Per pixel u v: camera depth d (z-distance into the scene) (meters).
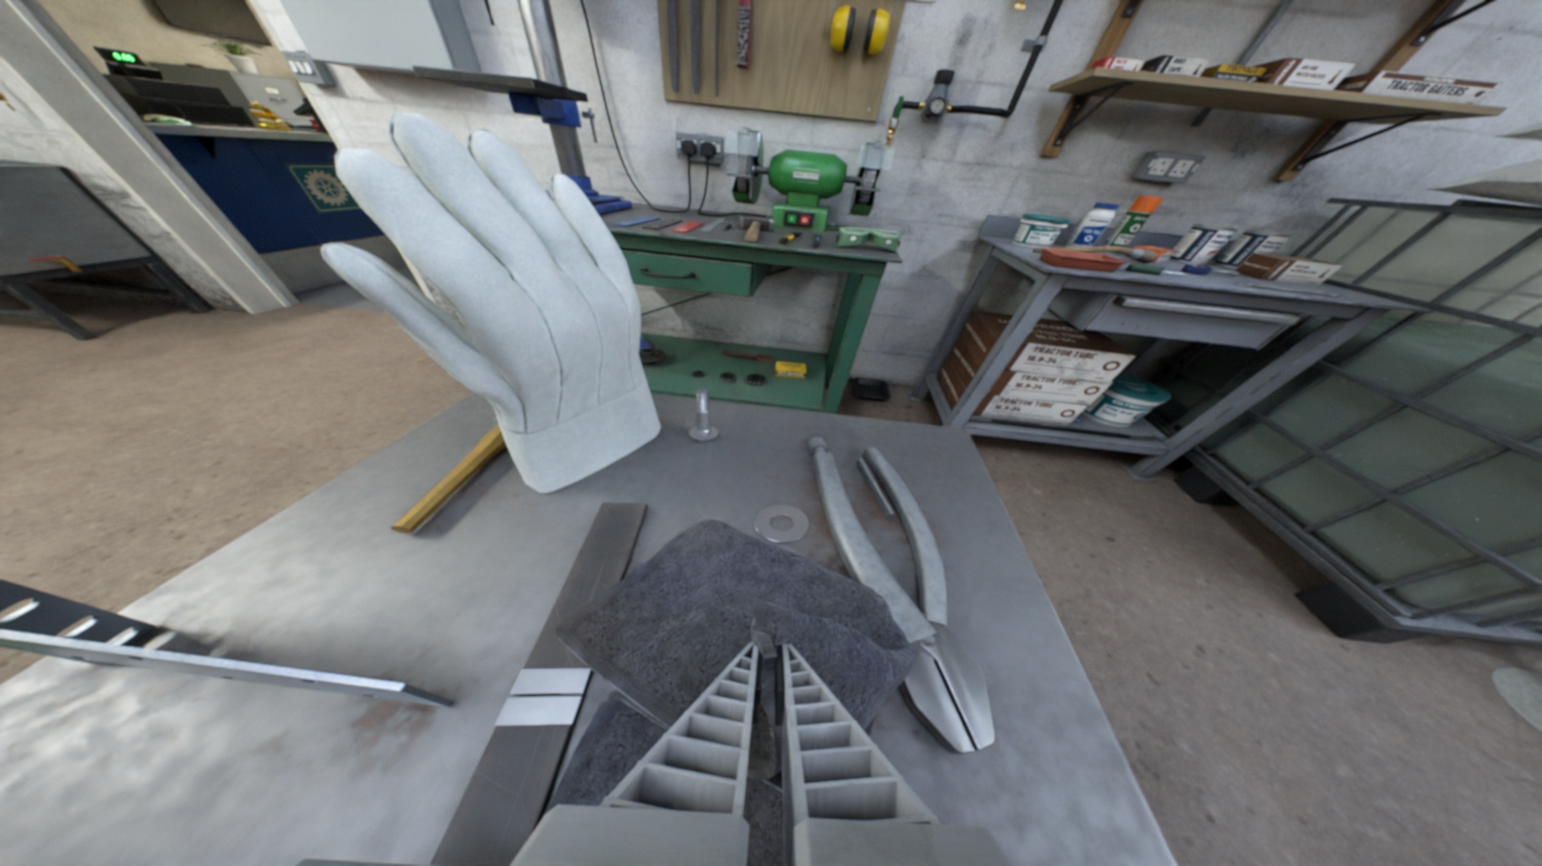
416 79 1.256
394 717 0.170
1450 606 0.890
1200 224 1.249
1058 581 1.092
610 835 0.053
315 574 0.220
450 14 1.099
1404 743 0.827
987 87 1.142
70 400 1.362
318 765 0.156
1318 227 1.319
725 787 0.068
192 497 1.075
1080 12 1.020
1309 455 1.160
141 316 1.918
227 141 1.960
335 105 1.329
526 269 0.190
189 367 1.591
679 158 1.311
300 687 0.168
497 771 0.155
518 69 1.213
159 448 1.213
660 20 1.091
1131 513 1.352
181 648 0.185
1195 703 0.857
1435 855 0.684
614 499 0.285
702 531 0.250
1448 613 0.896
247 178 2.051
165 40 3.140
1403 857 0.678
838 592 0.213
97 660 0.161
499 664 0.190
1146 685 0.880
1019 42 1.070
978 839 0.055
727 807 0.067
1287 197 1.266
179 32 3.196
